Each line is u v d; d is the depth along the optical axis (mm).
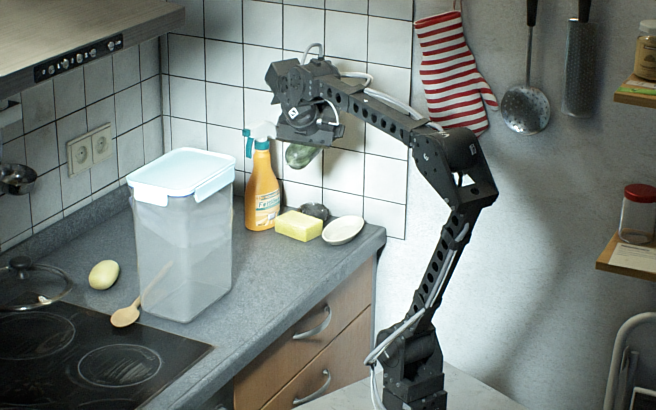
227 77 2666
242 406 2186
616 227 2360
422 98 2463
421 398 2074
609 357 2469
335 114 2292
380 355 2090
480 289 2559
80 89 2490
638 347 2429
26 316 2193
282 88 2191
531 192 2422
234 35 2618
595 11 2224
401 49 2440
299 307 2282
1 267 2339
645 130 2260
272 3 2544
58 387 1964
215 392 2078
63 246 2493
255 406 2235
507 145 2410
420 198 2549
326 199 2657
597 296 2433
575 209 2389
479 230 2509
